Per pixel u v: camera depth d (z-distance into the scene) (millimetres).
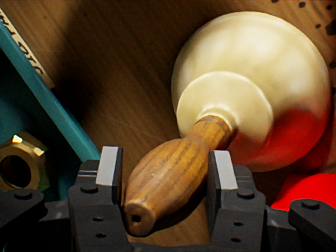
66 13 415
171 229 420
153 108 410
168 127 410
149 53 405
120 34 408
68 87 423
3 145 420
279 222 221
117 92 415
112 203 216
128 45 408
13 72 427
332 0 372
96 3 409
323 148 386
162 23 400
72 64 420
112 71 413
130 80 411
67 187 430
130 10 404
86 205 213
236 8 387
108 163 248
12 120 433
